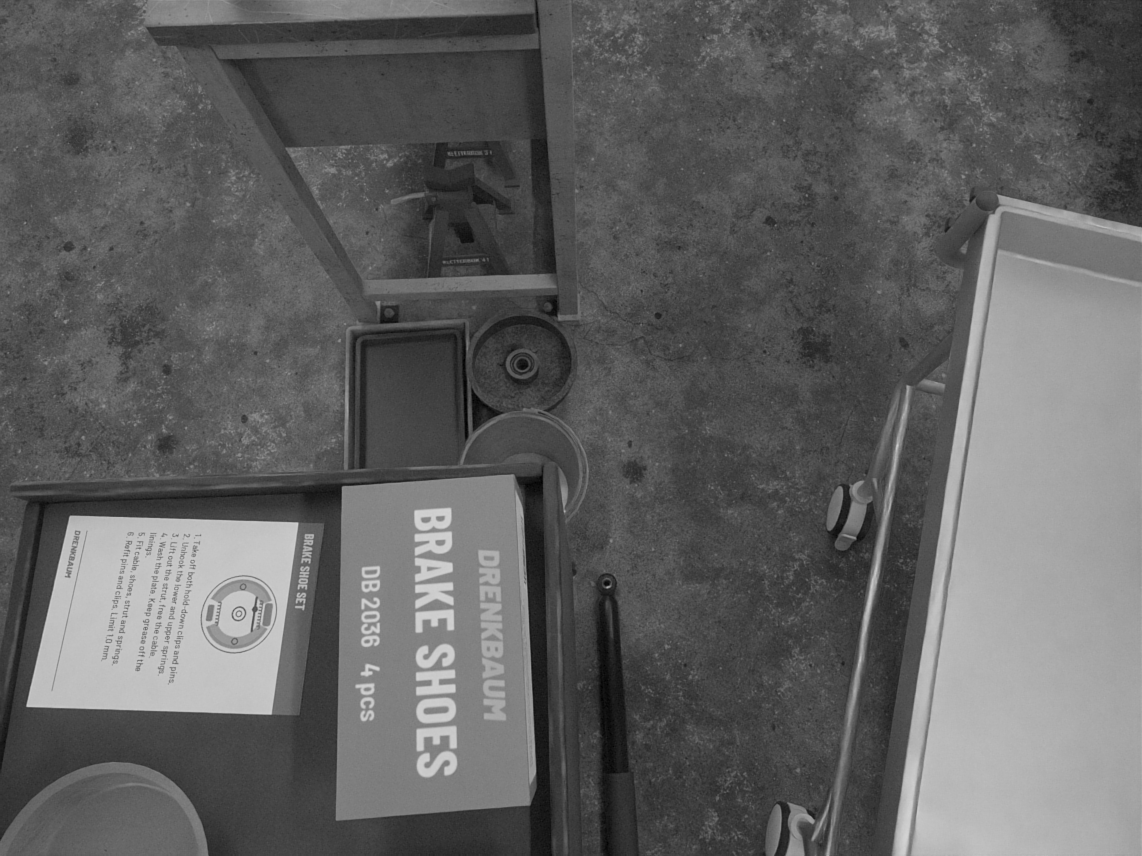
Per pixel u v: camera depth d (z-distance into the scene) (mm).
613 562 1579
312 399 1685
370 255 1785
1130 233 919
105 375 1704
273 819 584
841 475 1629
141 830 570
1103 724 836
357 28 925
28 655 620
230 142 1876
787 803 1397
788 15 1973
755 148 1861
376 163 1858
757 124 1880
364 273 1772
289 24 916
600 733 1486
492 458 1595
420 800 510
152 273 1775
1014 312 976
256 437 1661
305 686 611
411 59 1046
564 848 550
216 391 1694
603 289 1756
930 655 772
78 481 630
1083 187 1823
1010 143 1859
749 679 1512
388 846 578
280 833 581
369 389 1684
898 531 1594
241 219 1815
